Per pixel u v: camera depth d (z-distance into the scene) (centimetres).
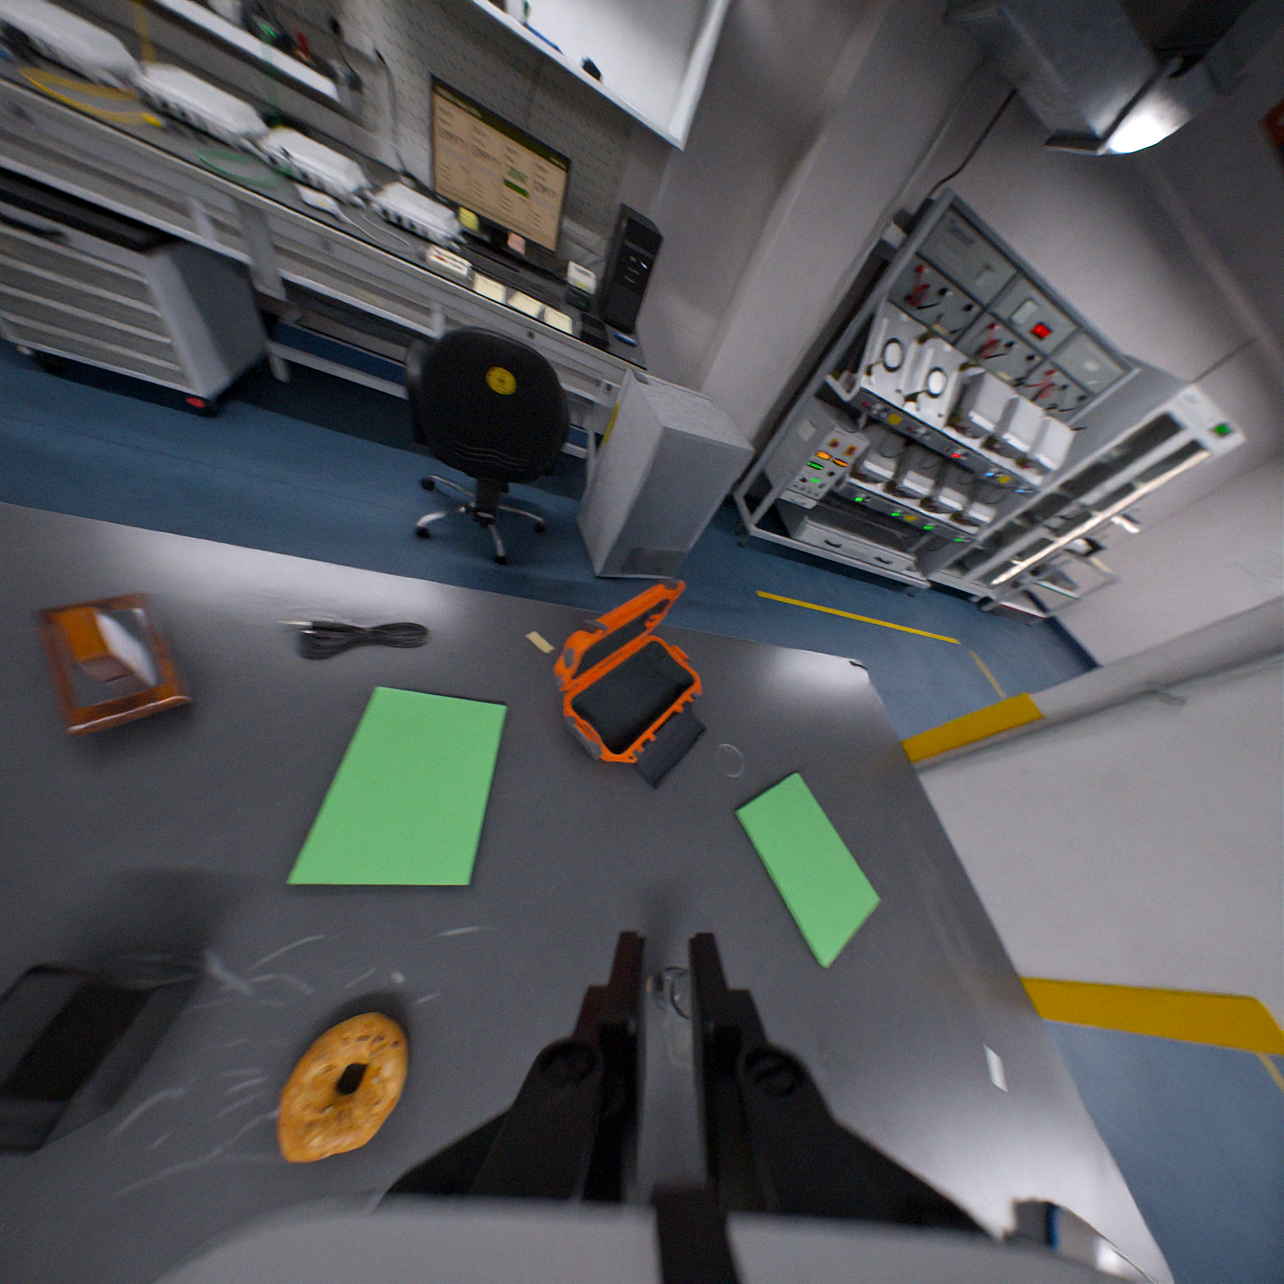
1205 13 141.0
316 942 37.4
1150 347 268.5
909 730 238.9
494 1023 39.0
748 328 216.4
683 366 250.5
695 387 250.0
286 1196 29.4
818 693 89.7
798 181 176.7
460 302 150.1
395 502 181.5
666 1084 41.4
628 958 9.1
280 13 139.9
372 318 209.2
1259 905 50.9
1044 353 236.4
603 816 54.8
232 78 146.9
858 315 213.2
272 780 42.9
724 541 282.5
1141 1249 50.3
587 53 153.3
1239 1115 171.2
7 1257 24.6
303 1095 30.6
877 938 60.6
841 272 200.3
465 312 152.7
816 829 66.6
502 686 60.0
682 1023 44.9
